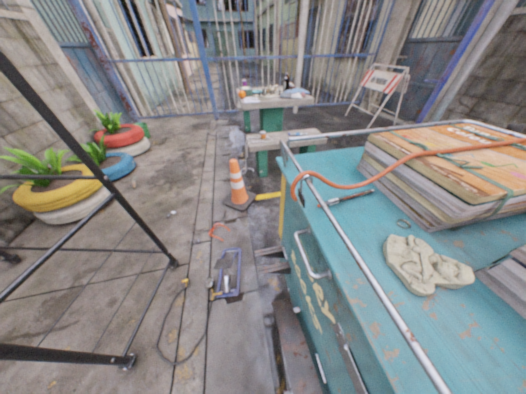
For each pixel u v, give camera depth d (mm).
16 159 1319
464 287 214
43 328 917
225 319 938
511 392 149
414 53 2847
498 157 281
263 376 774
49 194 1284
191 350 844
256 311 965
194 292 1043
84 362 578
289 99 1841
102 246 1294
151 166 2162
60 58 1962
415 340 116
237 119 3524
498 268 199
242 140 2730
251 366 799
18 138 1473
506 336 178
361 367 229
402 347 173
